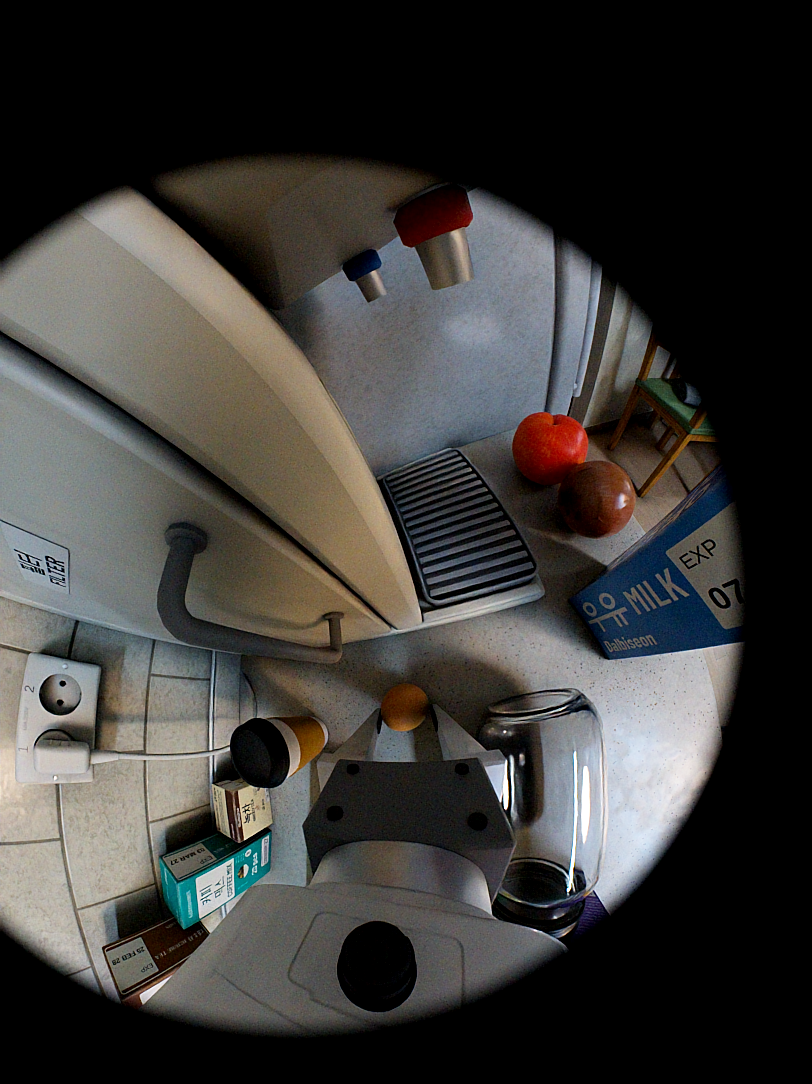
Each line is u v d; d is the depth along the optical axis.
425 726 0.162
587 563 0.102
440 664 0.175
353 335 0.132
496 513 0.147
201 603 0.109
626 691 0.054
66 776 0.090
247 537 0.060
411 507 0.207
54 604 0.107
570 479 0.092
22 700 0.085
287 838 0.183
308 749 0.167
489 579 0.140
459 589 0.164
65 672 0.123
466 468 0.175
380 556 0.071
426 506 0.207
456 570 0.170
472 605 0.150
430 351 0.133
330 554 0.070
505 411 0.170
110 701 0.172
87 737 0.120
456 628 0.176
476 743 0.080
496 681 0.137
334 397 0.204
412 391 0.184
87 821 0.095
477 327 0.091
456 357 0.130
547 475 0.118
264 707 0.283
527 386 0.126
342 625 0.159
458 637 0.172
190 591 0.094
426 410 0.204
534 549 0.141
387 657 0.210
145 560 0.067
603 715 0.063
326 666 0.250
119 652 0.199
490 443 0.191
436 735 0.153
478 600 0.148
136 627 0.162
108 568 0.070
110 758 0.118
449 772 0.057
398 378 0.172
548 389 0.118
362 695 0.211
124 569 0.072
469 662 0.158
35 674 0.101
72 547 0.054
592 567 0.098
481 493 0.169
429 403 0.194
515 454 0.141
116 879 0.076
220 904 0.098
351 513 0.052
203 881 0.104
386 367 0.162
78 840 0.077
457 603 0.165
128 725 0.179
